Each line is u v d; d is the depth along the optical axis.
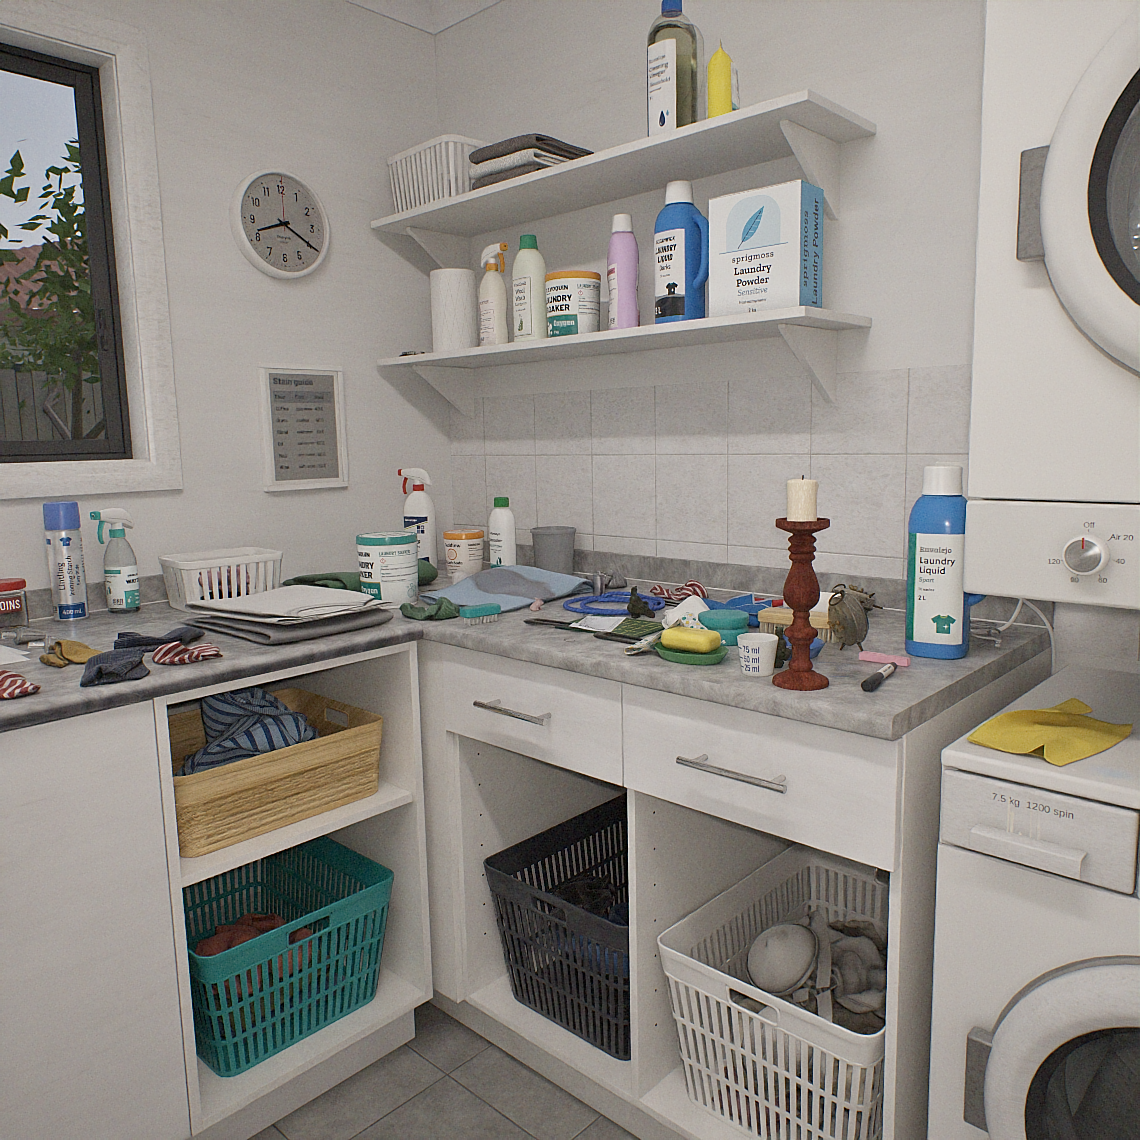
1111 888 1.020
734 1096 1.460
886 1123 1.228
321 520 2.350
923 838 1.216
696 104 1.852
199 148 2.048
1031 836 1.072
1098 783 1.020
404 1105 1.722
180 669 1.422
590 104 2.148
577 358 2.268
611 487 2.237
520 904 1.738
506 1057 1.849
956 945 1.155
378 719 1.797
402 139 2.438
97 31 1.862
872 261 1.730
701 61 1.932
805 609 1.235
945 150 1.617
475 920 1.846
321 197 2.278
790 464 1.895
